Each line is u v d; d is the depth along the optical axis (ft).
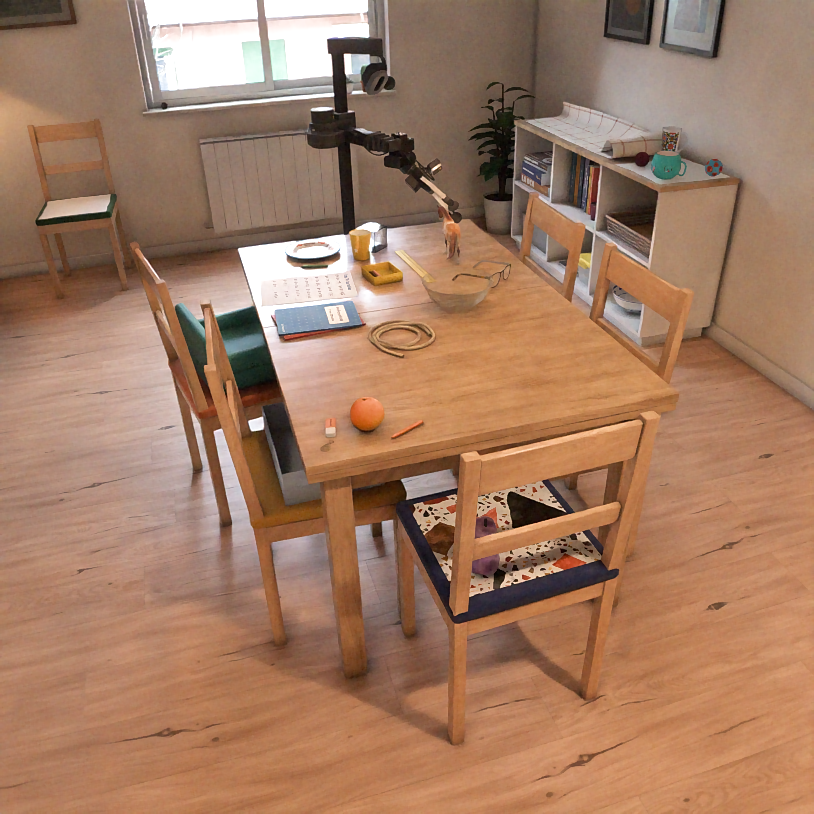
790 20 9.117
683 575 7.444
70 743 6.007
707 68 10.767
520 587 5.281
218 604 7.295
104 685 6.497
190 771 5.785
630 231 11.292
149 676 6.574
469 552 4.743
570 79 14.601
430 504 6.090
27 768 5.815
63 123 13.862
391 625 7.016
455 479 8.900
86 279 14.752
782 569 7.460
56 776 5.756
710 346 11.588
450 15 14.894
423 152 16.198
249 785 5.677
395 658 6.686
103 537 8.175
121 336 12.480
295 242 8.743
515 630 6.920
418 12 14.692
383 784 5.661
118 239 15.256
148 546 8.035
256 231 16.021
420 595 7.331
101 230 15.064
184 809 5.518
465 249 8.544
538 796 5.540
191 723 6.157
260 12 14.145
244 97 14.846
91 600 7.372
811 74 8.978
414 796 5.573
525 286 7.586
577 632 6.874
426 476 8.966
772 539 7.840
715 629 6.842
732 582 7.336
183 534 8.189
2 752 5.938
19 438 9.913
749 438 9.438
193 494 8.790
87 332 12.657
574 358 6.261
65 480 9.086
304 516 6.108
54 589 7.510
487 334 6.685
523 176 14.596
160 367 11.502
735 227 10.850
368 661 6.665
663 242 10.679
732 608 7.050
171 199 15.163
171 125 14.446
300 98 14.794
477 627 5.282
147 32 13.759
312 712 6.227
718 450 9.238
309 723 6.137
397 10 14.561
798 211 9.620
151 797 5.602
